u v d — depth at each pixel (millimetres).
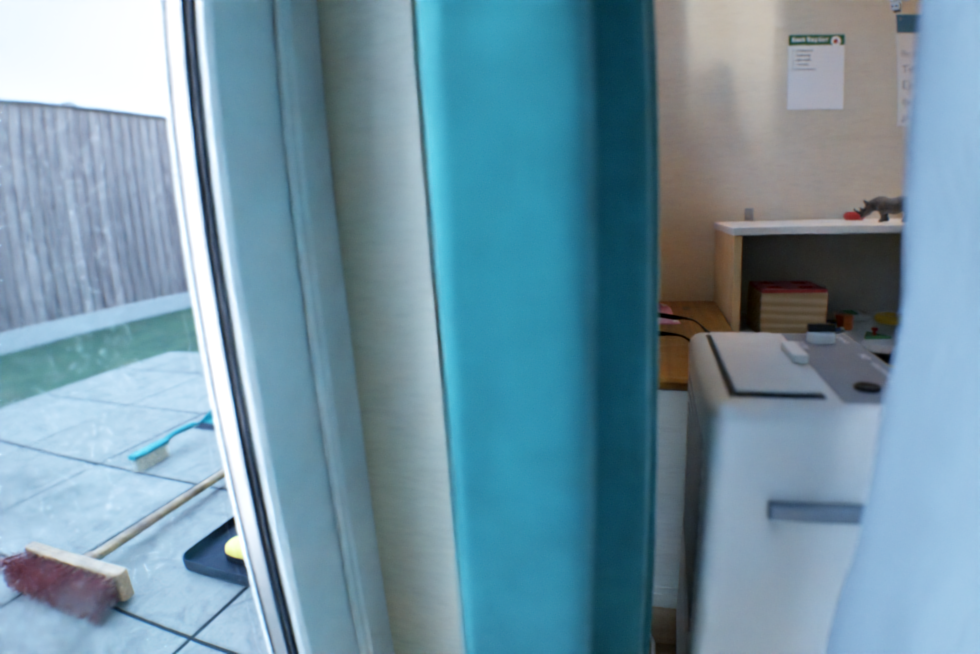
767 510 443
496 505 298
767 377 489
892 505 309
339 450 545
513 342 277
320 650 520
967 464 251
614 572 422
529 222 262
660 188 1502
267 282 453
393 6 475
